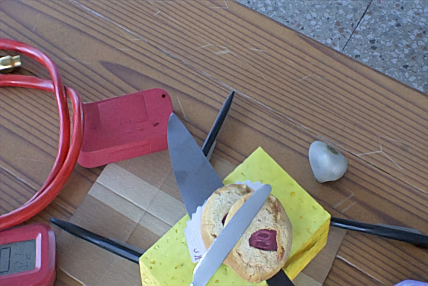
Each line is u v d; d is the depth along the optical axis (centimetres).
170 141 90.2
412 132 98.1
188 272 81.2
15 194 93.5
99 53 106.1
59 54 106.1
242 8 110.7
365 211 91.8
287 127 98.8
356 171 94.9
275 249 78.5
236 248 77.0
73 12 110.5
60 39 107.6
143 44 107.0
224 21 109.3
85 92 102.3
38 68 104.7
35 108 100.8
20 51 105.0
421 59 207.1
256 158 89.2
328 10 217.7
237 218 76.7
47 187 92.3
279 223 78.6
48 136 98.3
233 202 81.4
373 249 89.0
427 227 90.5
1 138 98.2
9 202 92.9
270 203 78.7
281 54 105.7
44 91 102.4
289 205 85.6
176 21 109.4
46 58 101.9
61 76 99.4
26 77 101.9
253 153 89.6
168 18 109.7
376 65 206.2
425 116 99.5
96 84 103.0
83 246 88.9
